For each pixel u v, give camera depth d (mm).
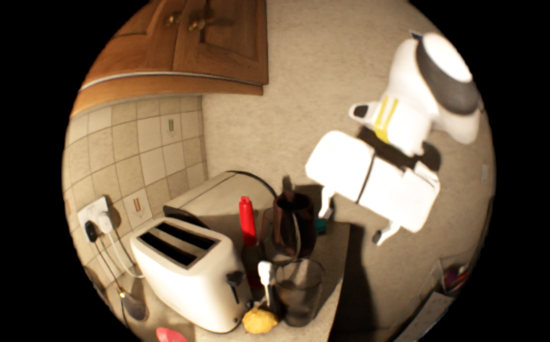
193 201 570
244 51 527
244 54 534
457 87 88
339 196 751
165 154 660
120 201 465
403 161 633
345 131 678
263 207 711
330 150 268
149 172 591
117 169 453
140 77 242
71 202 231
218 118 821
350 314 916
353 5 492
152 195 606
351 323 942
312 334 311
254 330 300
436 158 576
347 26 545
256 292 455
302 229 533
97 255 318
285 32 627
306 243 503
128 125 478
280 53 663
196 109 797
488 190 439
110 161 422
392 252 736
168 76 308
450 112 126
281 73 687
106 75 153
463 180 535
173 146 697
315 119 701
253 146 806
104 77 155
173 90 331
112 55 139
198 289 263
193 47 324
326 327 326
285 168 789
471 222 536
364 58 573
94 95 149
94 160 353
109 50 122
